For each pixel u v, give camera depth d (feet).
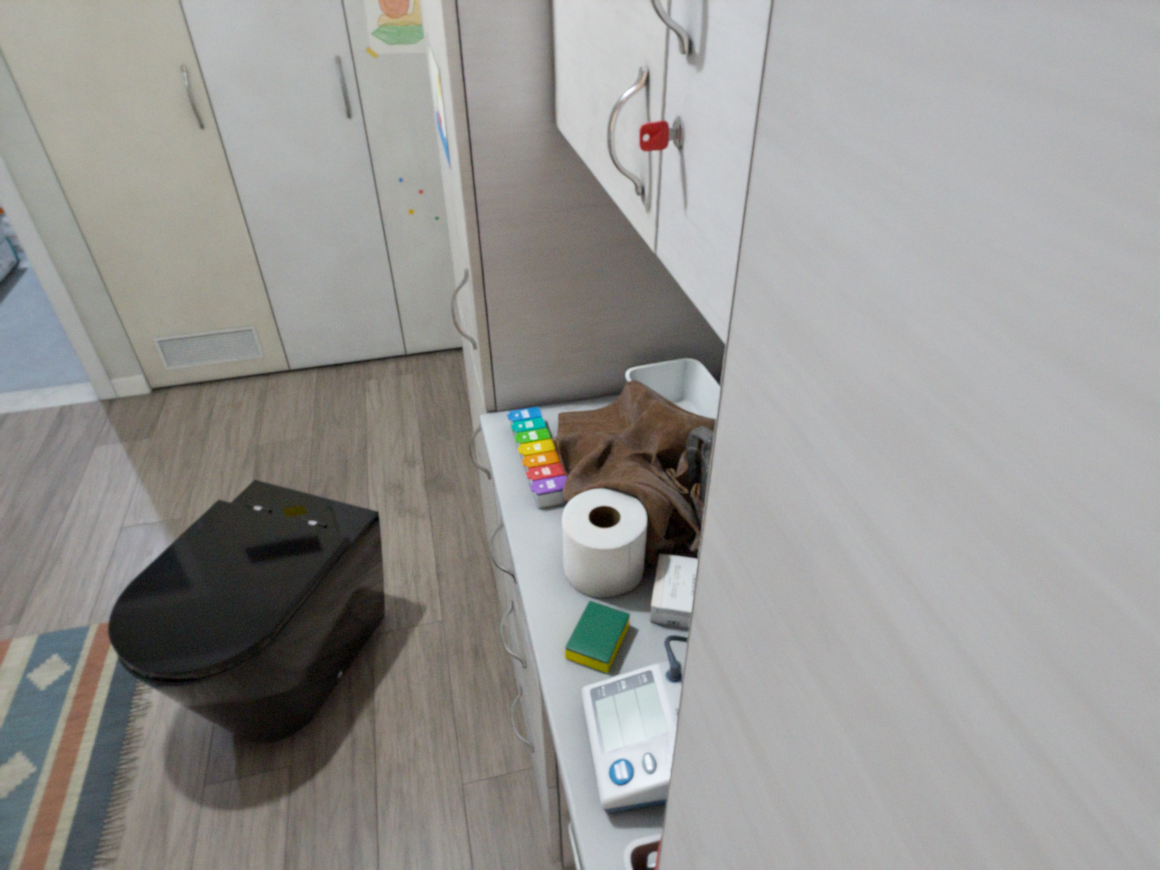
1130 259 0.291
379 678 6.318
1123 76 0.282
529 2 3.153
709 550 0.836
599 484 3.381
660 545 3.331
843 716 0.583
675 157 2.031
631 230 3.901
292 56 7.880
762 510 0.675
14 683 6.296
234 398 9.617
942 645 0.446
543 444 3.976
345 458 8.635
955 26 0.360
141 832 5.336
